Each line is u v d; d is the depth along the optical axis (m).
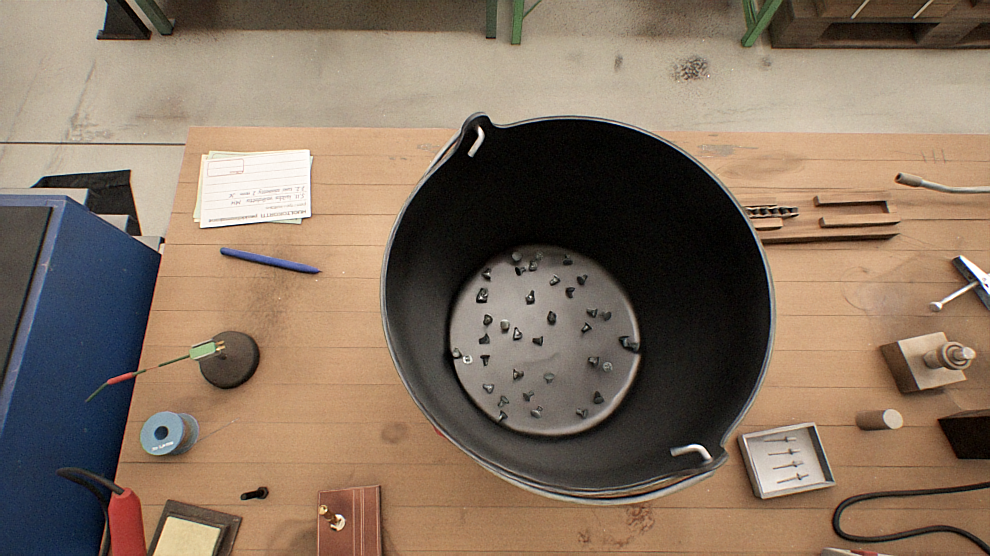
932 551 0.565
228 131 0.721
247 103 1.773
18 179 1.678
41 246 0.541
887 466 0.592
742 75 1.825
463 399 0.570
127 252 0.655
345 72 1.816
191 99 1.777
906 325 0.642
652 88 1.805
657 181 0.495
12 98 1.772
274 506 0.574
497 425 0.591
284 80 1.804
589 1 1.922
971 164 0.713
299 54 1.838
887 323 0.643
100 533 0.612
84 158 1.703
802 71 1.832
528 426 0.597
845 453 0.595
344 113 1.764
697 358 0.499
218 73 1.810
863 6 1.675
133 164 1.698
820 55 1.854
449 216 0.518
